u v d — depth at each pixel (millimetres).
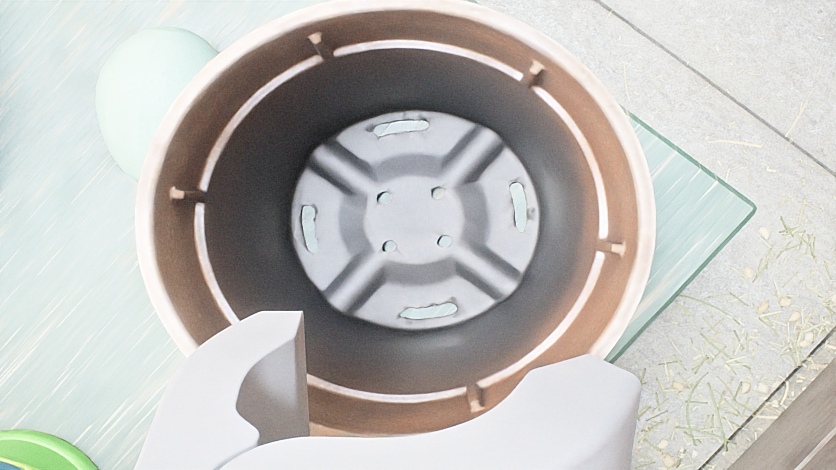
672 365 1028
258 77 361
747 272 1018
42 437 494
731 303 1024
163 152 336
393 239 484
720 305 1025
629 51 1027
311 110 430
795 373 1022
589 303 364
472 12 330
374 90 440
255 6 494
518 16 1033
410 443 221
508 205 486
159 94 437
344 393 373
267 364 261
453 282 488
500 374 371
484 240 486
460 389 372
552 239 454
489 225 486
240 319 377
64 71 500
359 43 370
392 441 221
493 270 482
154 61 439
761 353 1023
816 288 1019
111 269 500
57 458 484
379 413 359
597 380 257
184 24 496
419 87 440
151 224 337
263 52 342
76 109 500
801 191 1019
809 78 1017
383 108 482
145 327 499
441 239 490
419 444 220
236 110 372
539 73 349
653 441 1030
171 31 451
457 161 482
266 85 372
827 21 1015
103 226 500
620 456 251
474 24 335
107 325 500
